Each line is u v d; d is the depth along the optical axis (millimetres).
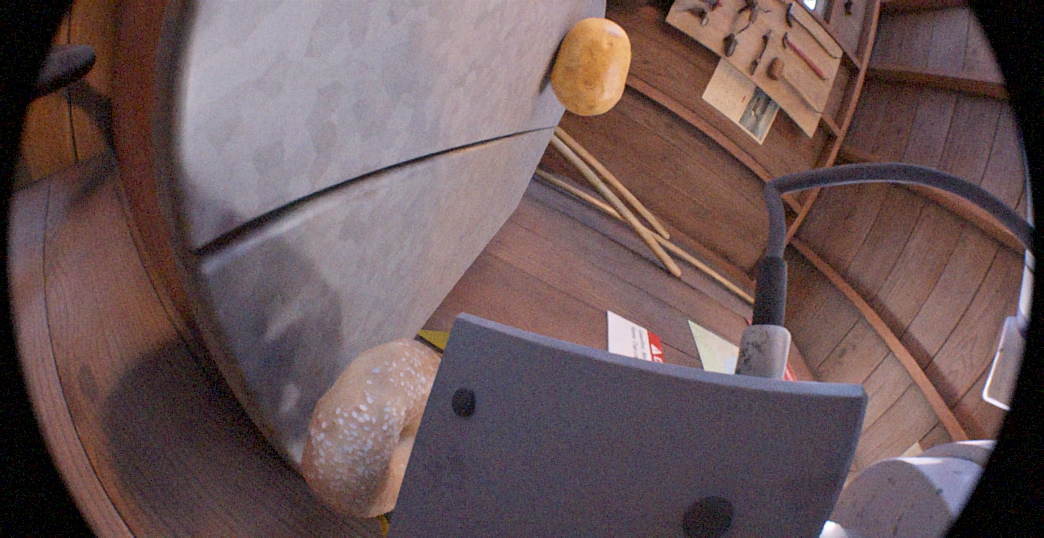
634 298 601
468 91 129
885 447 248
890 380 358
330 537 108
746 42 799
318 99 53
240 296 53
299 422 104
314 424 65
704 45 878
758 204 1169
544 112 368
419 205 150
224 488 84
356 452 64
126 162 105
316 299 92
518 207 737
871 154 651
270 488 112
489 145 221
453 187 189
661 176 1255
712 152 1143
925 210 333
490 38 114
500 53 135
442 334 109
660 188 1278
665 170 1238
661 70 1054
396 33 63
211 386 138
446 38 85
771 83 840
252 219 52
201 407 118
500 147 251
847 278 739
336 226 87
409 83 84
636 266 756
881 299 522
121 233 130
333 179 75
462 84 119
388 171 110
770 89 854
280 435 88
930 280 286
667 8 911
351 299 121
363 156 83
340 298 111
